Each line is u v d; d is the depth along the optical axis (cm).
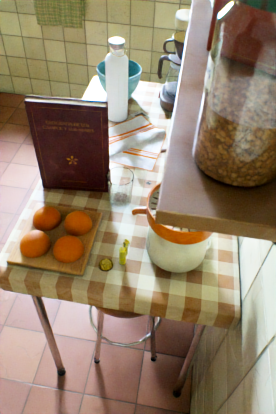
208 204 33.1
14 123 249.7
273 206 33.3
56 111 80.9
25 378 135.2
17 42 246.5
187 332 150.4
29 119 83.0
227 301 77.2
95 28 231.1
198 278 80.9
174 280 80.3
